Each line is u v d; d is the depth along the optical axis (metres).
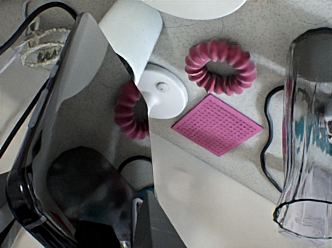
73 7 0.465
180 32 0.447
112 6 0.420
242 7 0.396
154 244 0.090
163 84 0.500
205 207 0.612
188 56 0.450
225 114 0.530
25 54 0.502
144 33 0.399
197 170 0.637
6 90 0.536
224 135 0.566
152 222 0.098
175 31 0.448
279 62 0.437
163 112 0.547
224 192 0.644
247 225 0.636
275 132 0.533
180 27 0.442
